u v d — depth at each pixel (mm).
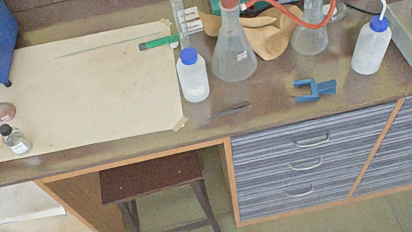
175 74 1159
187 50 984
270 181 1412
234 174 1338
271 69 1125
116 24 1303
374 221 1741
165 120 1078
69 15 1356
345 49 1129
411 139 1329
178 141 1038
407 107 1135
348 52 1122
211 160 1999
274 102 1065
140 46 1208
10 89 1209
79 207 1366
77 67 1223
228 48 1187
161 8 1317
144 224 1867
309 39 1165
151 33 1261
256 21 1094
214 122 1055
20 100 1181
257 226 1795
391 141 1312
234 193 1447
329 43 1148
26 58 1271
